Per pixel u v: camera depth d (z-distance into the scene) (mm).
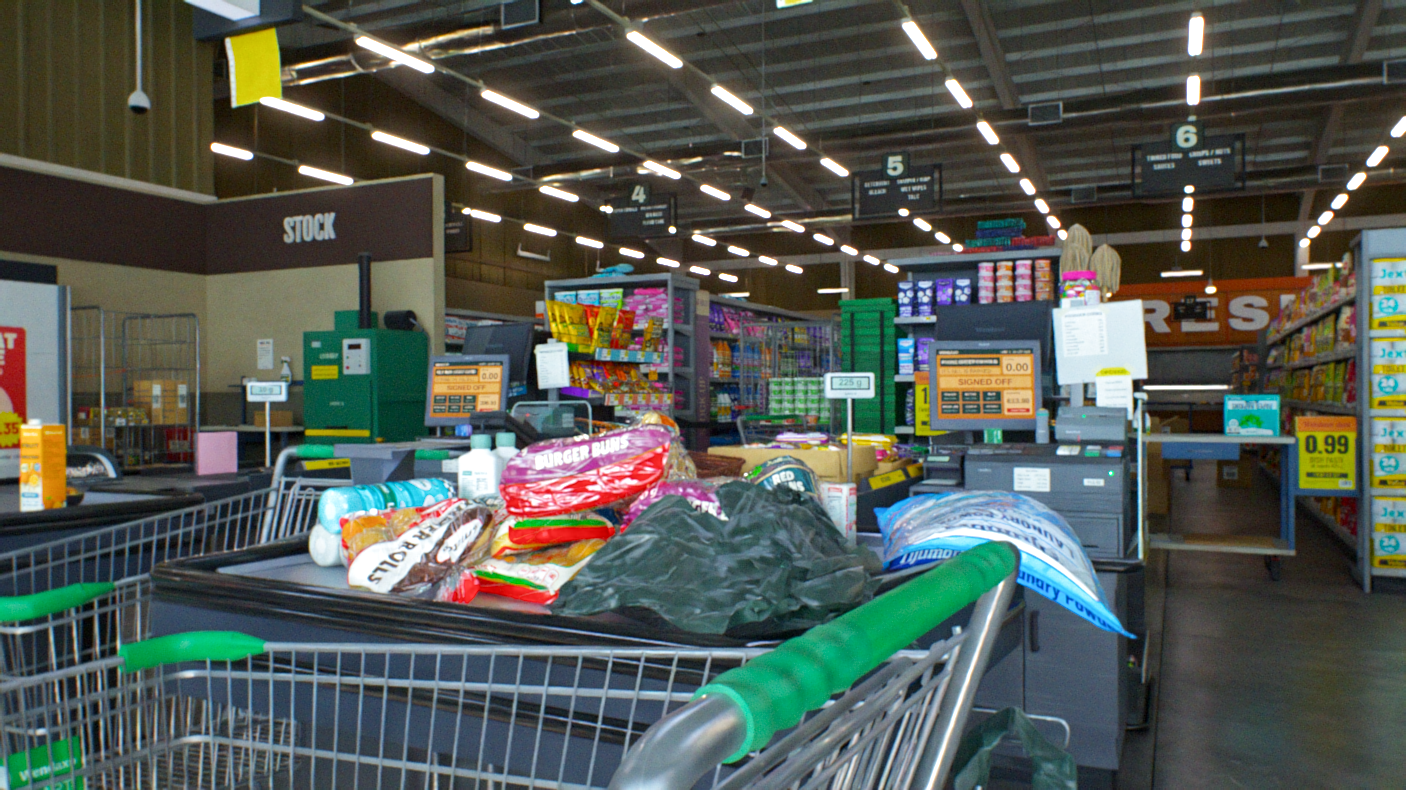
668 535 1214
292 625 1354
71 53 9388
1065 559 1457
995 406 3230
